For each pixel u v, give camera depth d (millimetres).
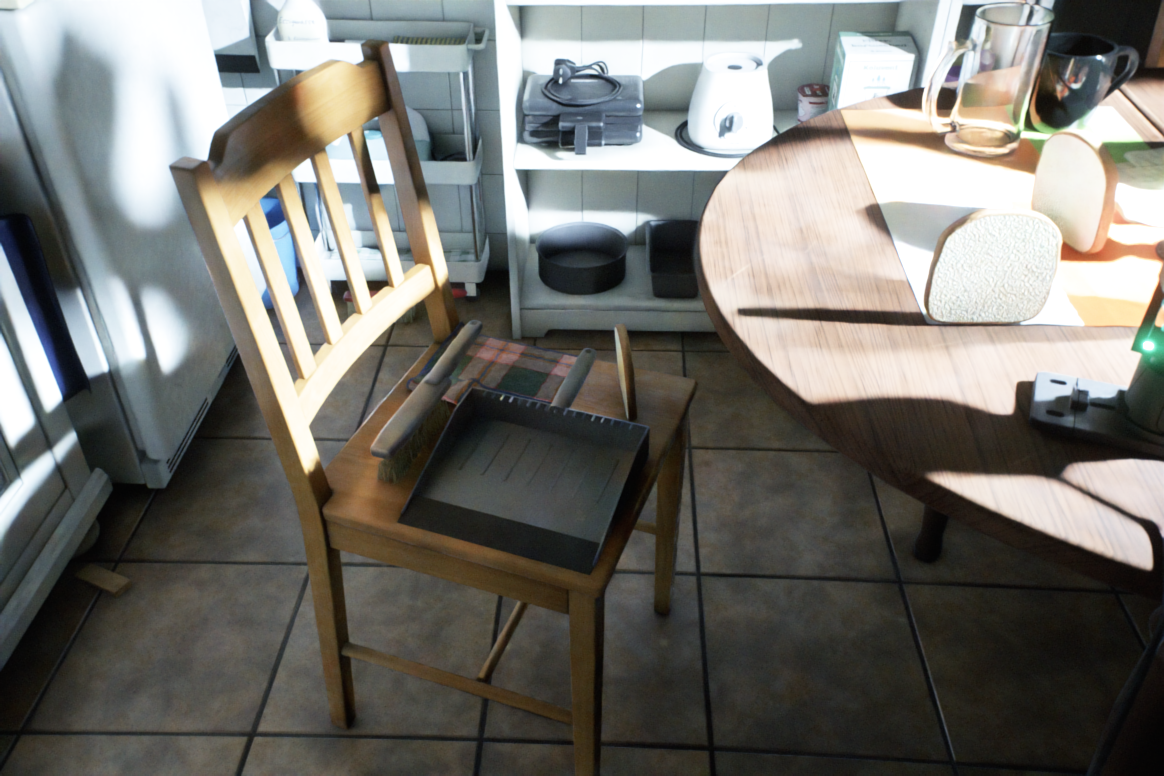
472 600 1727
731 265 1106
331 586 1344
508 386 1436
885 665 1618
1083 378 922
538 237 2376
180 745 1524
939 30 1902
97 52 1604
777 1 1894
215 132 1095
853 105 1441
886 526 1858
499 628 1680
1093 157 1056
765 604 1714
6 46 1447
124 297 1690
